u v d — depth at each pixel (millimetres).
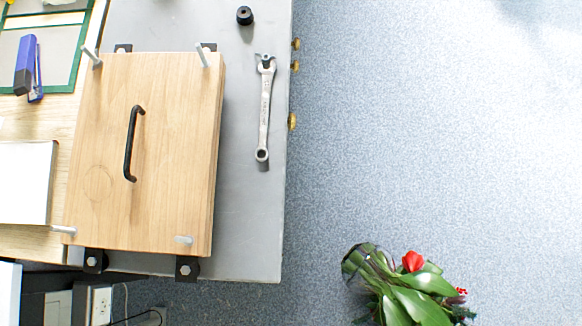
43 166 605
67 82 658
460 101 1465
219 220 607
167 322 1278
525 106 1463
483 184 1391
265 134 632
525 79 1490
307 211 1369
